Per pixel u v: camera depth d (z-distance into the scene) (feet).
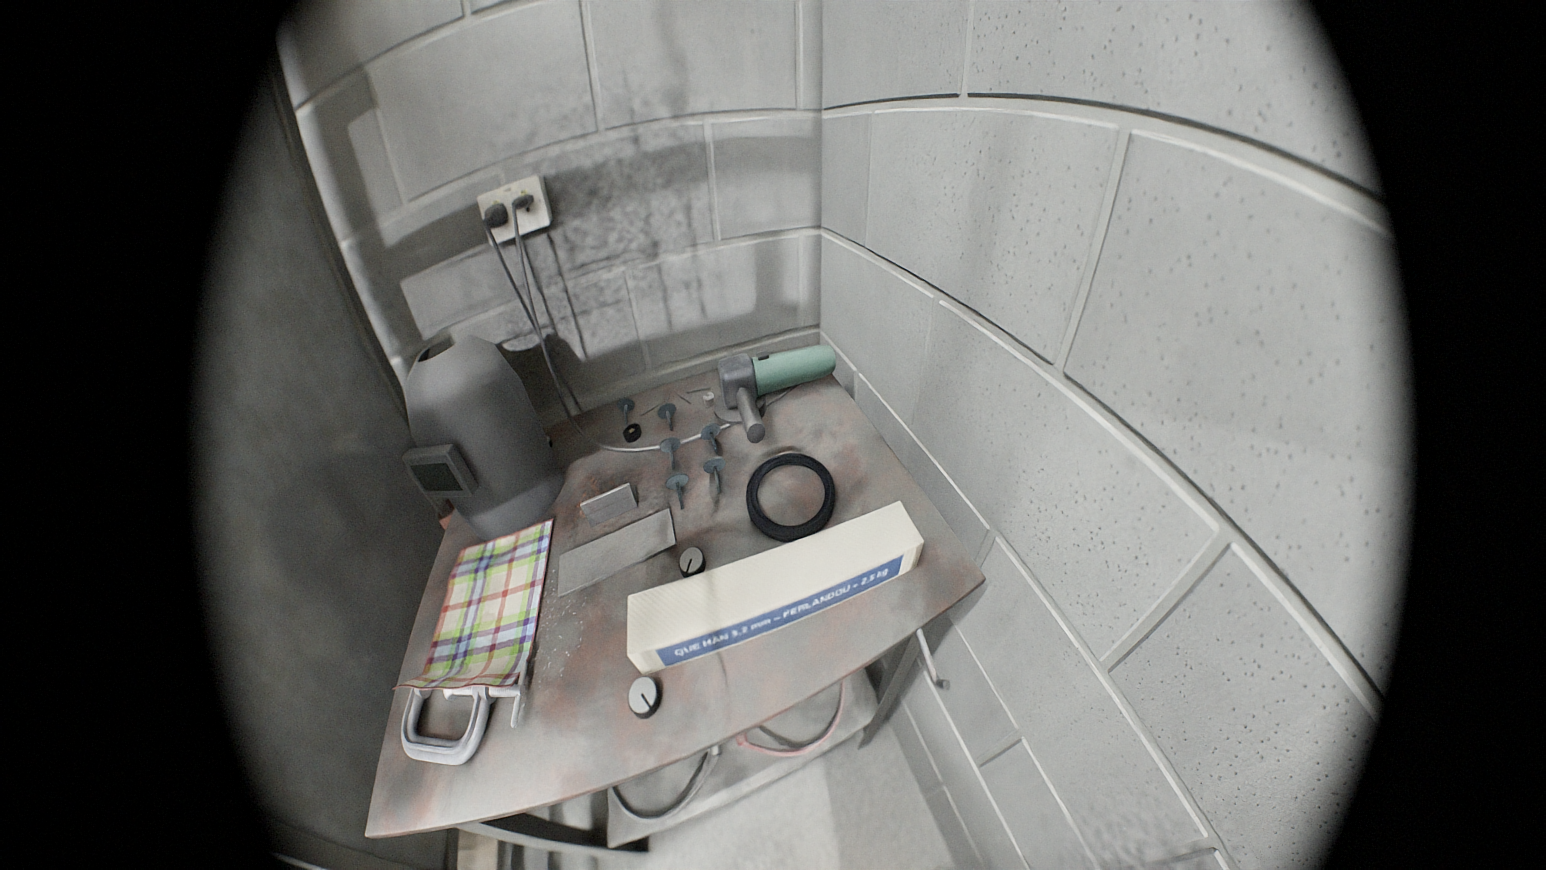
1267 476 0.430
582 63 1.319
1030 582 1.254
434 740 0.756
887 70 1.329
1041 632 1.217
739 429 1.985
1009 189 0.976
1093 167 0.696
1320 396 0.304
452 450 1.068
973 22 0.878
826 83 1.815
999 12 0.774
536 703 0.960
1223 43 0.310
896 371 1.919
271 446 0.606
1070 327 0.913
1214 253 0.471
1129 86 0.535
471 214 1.388
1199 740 0.588
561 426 2.060
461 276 1.500
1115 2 0.478
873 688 3.374
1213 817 0.508
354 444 1.092
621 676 1.064
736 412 2.016
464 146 1.213
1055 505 1.081
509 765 0.808
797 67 1.783
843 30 1.511
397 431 1.438
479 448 1.188
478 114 1.180
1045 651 1.204
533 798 0.761
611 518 1.542
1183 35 0.377
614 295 2.022
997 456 1.323
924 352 1.653
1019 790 1.409
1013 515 1.289
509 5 1.009
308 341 0.817
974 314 1.298
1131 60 0.505
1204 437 0.572
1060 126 0.743
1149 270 0.632
